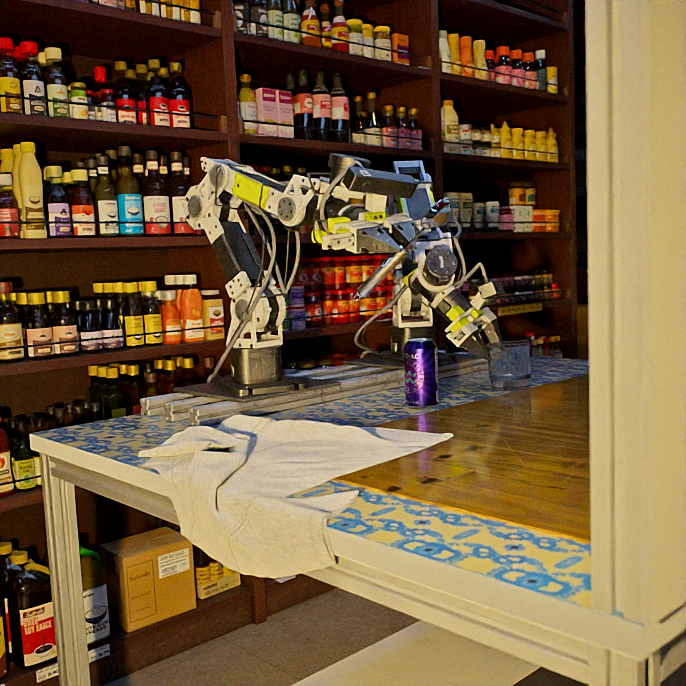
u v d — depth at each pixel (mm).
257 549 877
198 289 2567
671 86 545
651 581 562
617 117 552
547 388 1559
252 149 2560
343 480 970
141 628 2271
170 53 2484
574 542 738
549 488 900
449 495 890
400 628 2465
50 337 2077
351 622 2520
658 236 543
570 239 3655
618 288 565
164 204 2276
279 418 1390
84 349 2157
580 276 4911
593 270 568
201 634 2416
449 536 768
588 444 1096
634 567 569
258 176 1497
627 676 594
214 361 2545
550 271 3619
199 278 2556
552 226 3623
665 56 537
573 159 3627
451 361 1759
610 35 547
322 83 2817
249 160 2827
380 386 1634
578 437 1139
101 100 2156
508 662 1772
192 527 991
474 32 3525
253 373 1492
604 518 582
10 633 2087
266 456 1098
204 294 2408
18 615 2041
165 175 2394
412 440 1156
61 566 1353
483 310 1636
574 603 610
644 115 529
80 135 2157
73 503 1362
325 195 1284
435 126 2982
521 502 854
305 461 1061
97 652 2163
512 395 1499
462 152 3184
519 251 3860
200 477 977
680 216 564
